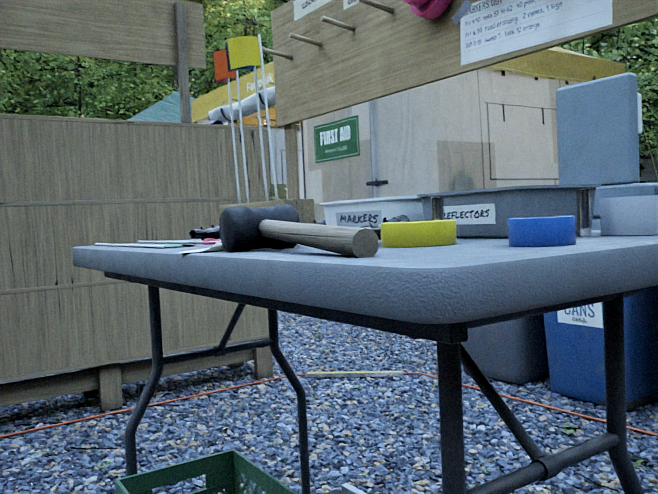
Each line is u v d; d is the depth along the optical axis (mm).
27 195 2443
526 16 1035
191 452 2127
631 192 3025
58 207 2507
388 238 756
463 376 2958
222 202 2913
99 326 2603
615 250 586
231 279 739
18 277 2427
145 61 2730
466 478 1833
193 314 2838
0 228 2390
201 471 1429
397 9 1296
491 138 4766
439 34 1202
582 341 2453
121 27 2670
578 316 2455
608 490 1705
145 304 2712
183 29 2797
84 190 2563
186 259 853
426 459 1974
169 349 2775
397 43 1303
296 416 2473
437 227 735
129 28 2690
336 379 2993
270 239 837
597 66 5579
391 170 4235
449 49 1183
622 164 3059
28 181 2444
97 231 2594
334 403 2613
